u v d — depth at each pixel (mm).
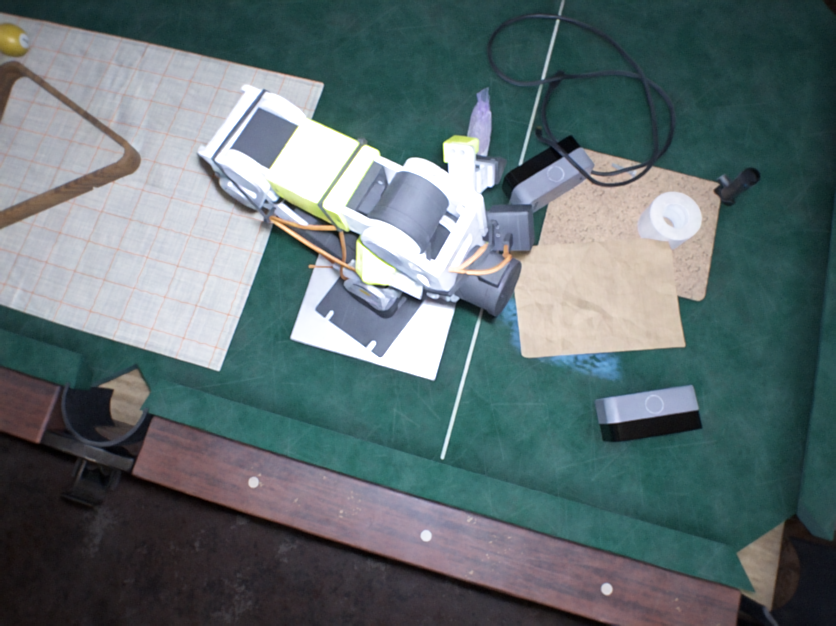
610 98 878
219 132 455
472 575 684
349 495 709
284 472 717
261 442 727
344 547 1442
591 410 767
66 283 823
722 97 875
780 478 741
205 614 1410
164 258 830
